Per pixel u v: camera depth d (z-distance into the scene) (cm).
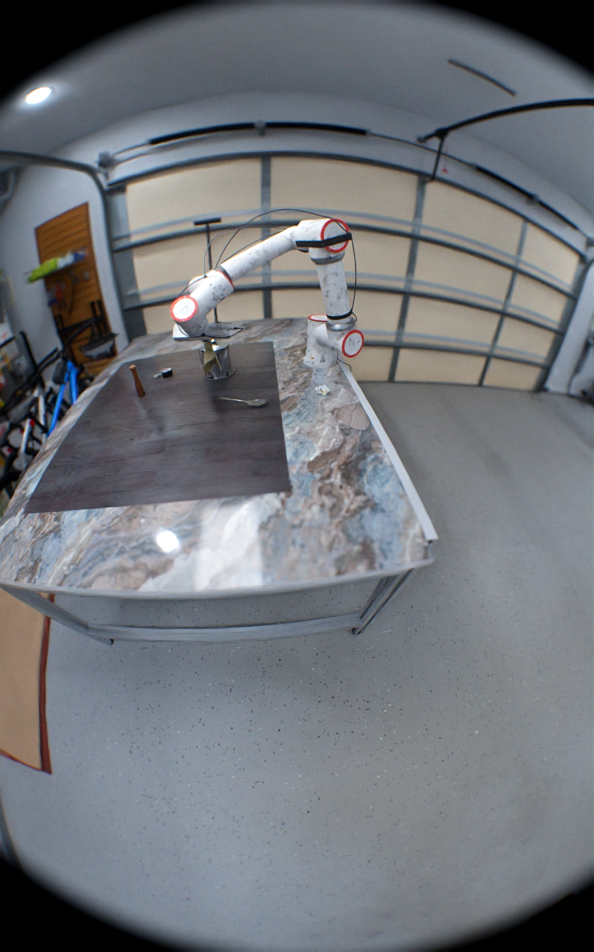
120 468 71.3
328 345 103.6
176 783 58.9
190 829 42.8
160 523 59.6
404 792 61.3
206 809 52.4
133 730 72.2
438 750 73.7
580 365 285.0
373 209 150.2
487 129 68.5
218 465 73.3
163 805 49.0
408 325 232.6
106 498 63.4
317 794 62.9
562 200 113.7
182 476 70.1
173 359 125.6
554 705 75.8
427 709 88.1
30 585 43.8
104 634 83.8
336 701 93.0
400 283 201.1
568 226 136.3
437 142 99.3
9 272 101.6
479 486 179.9
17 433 147.6
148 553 54.0
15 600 94.2
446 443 211.4
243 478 70.4
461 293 208.2
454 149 102.1
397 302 214.6
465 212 147.3
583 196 89.4
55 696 70.4
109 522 58.4
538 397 300.2
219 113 72.0
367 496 67.8
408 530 61.2
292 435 83.0
